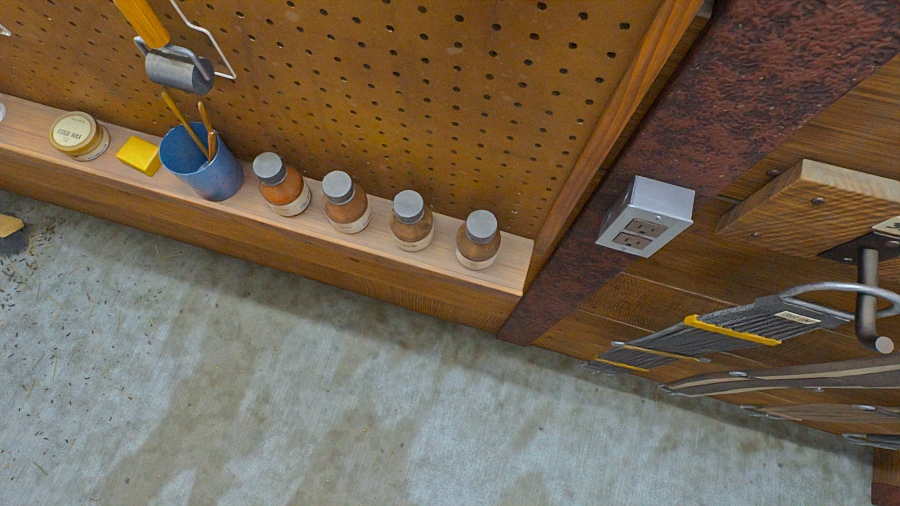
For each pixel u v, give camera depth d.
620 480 1.450
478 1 0.309
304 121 0.527
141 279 1.627
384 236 0.649
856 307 0.450
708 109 0.367
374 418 1.499
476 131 0.449
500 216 0.613
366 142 0.531
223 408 1.505
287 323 1.586
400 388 1.527
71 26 0.484
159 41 0.408
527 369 1.547
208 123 0.572
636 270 0.739
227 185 0.638
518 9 0.306
